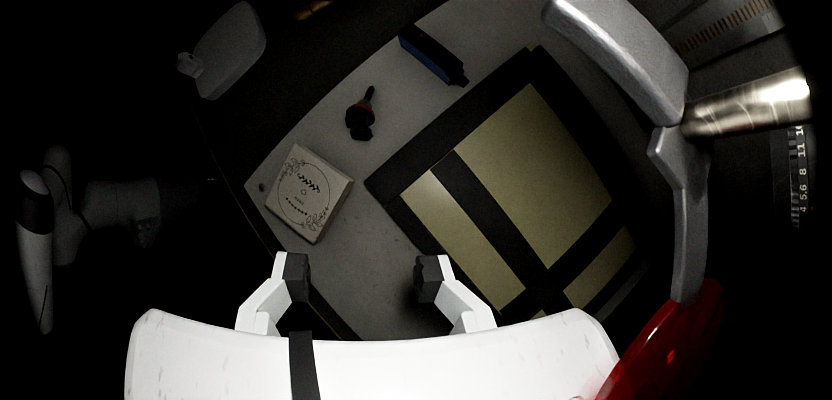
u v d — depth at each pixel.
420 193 0.275
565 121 0.252
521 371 0.073
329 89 0.322
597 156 0.250
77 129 0.478
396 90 0.291
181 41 0.346
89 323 0.441
